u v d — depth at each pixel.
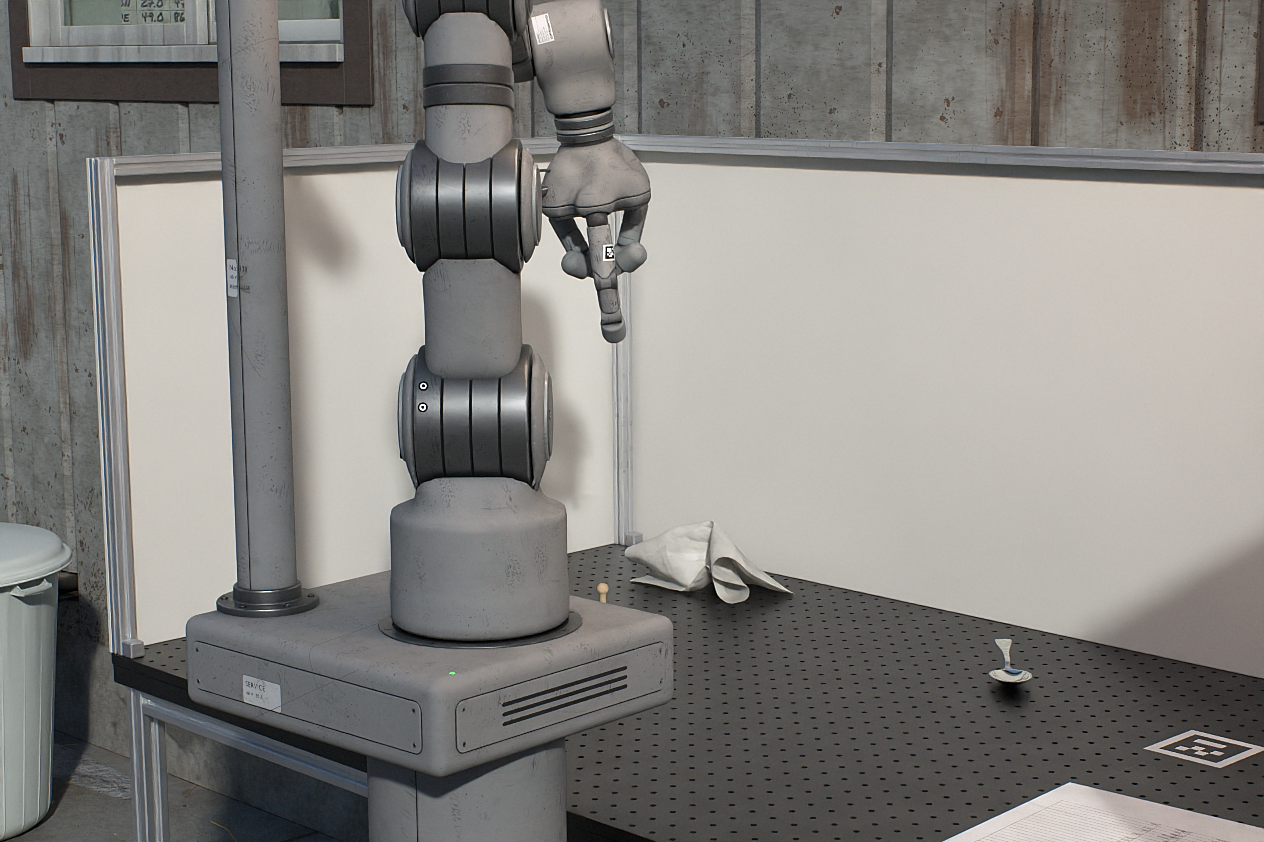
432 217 1.796
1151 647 2.540
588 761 2.180
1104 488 2.560
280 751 2.394
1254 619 2.441
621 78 3.293
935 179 2.680
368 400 2.806
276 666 1.878
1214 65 2.610
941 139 2.898
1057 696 2.384
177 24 4.135
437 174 1.801
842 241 2.795
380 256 2.794
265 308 1.932
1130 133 2.700
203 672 1.949
